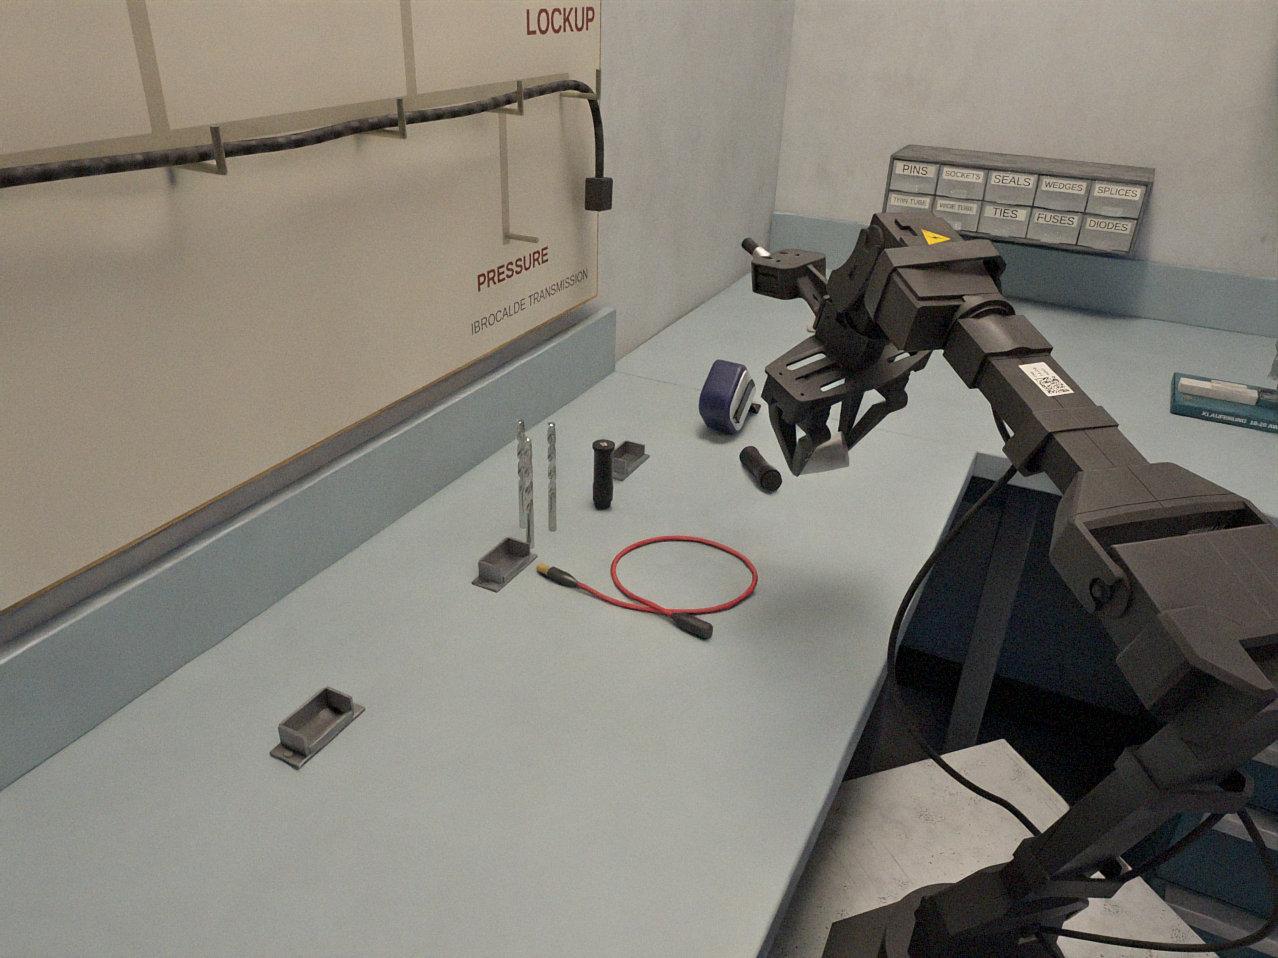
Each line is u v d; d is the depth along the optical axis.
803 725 0.703
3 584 0.593
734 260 1.685
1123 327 1.532
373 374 0.858
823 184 1.750
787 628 0.807
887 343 0.766
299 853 0.591
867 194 1.721
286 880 0.574
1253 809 1.215
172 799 0.627
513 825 0.615
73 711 0.663
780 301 1.606
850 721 0.708
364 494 0.889
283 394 0.765
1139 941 0.567
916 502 1.005
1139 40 1.442
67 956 0.527
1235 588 0.419
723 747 0.681
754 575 0.867
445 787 0.642
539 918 0.555
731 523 0.957
